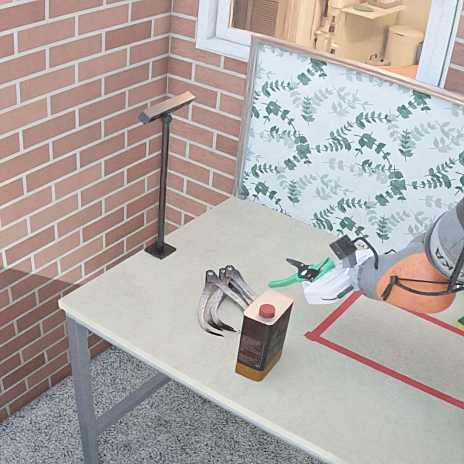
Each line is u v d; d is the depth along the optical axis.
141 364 2.525
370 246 1.327
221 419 2.324
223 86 2.002
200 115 2.111
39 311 2.129
